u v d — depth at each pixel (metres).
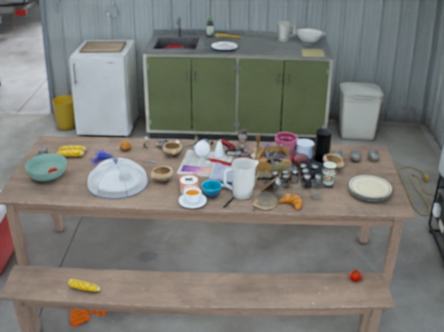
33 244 4.044
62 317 3.398
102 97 5.336
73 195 3.240
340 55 5.699
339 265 3.903
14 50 8.181
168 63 5.115
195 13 5.580
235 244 4.109
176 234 4.205
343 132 5.591
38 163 3.472
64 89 6.024
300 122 5.342
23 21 9.719
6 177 4.884
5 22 9.715
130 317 3.428
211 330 3.350
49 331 3.285
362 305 2.899
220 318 3.442
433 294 3.618
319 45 5.343
